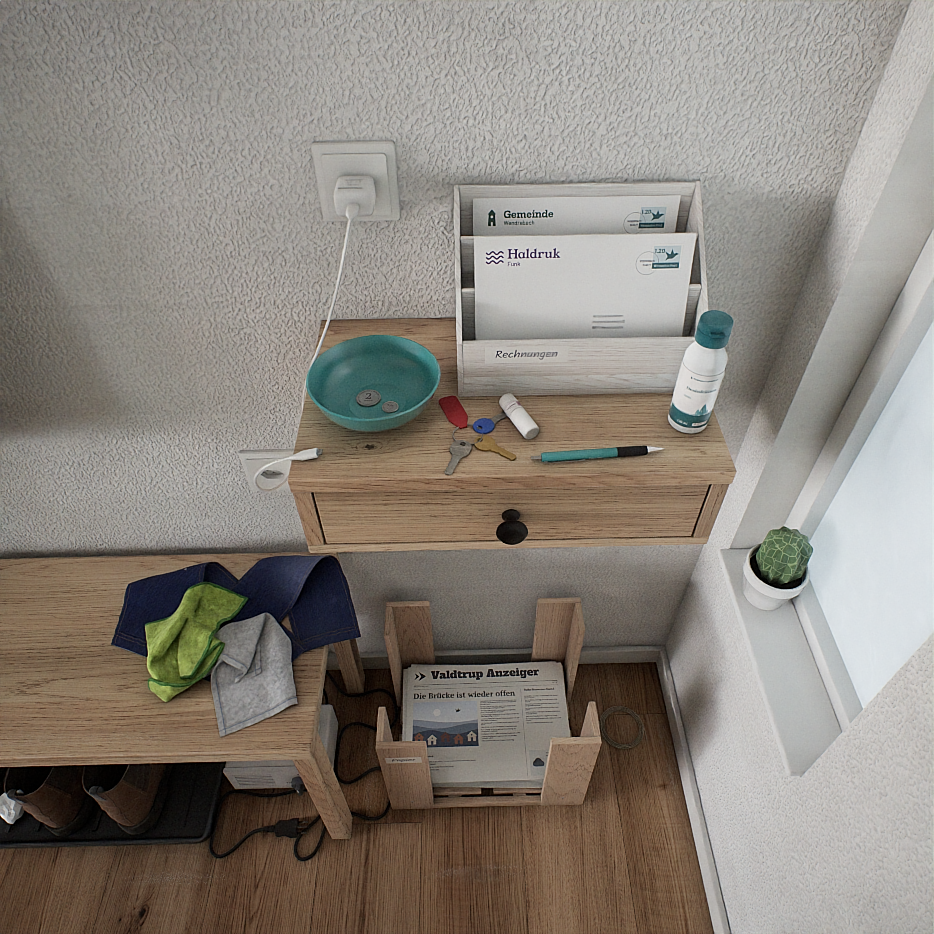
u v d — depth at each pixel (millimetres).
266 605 1158
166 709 1044
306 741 1011
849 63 705
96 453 1080
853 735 794
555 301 764
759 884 1065
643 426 772
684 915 1250
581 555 1302
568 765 1225
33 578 1203
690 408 735
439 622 1462
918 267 774
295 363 963
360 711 1507
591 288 758
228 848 1327
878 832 749
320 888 1281
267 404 1016
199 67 694
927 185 716
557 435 763
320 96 716
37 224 809
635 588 1386
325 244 835
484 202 780
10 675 1082
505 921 1245
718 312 685
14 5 653
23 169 763
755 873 1080
